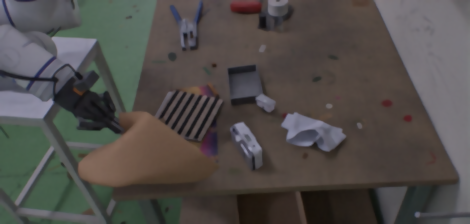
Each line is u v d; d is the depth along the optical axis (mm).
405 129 1106
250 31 1488
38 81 910
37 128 2369
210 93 1268
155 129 962
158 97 1278
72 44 1471
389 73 1266
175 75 1347
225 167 1065
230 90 1268
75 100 945
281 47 1405
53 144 1307
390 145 1072
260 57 1377
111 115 1004
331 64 1320
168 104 1242
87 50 1438
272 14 1538
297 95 1232
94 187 2044
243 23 1527
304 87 1255
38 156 2219
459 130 977
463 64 941
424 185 1007
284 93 1243
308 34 1444
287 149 1090
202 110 1211
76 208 1967
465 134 951
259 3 1543
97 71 2697
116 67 2712
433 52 1087
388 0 1404
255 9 1546
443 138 1061
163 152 953
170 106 1234
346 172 1024
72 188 2051
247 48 1418
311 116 1167
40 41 988
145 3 3258
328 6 1556
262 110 1200
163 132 962
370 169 1025
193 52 1428
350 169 1030
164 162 952
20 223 1806
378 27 1435
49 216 1709
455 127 995
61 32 3056
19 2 1151
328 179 1014
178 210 1909
